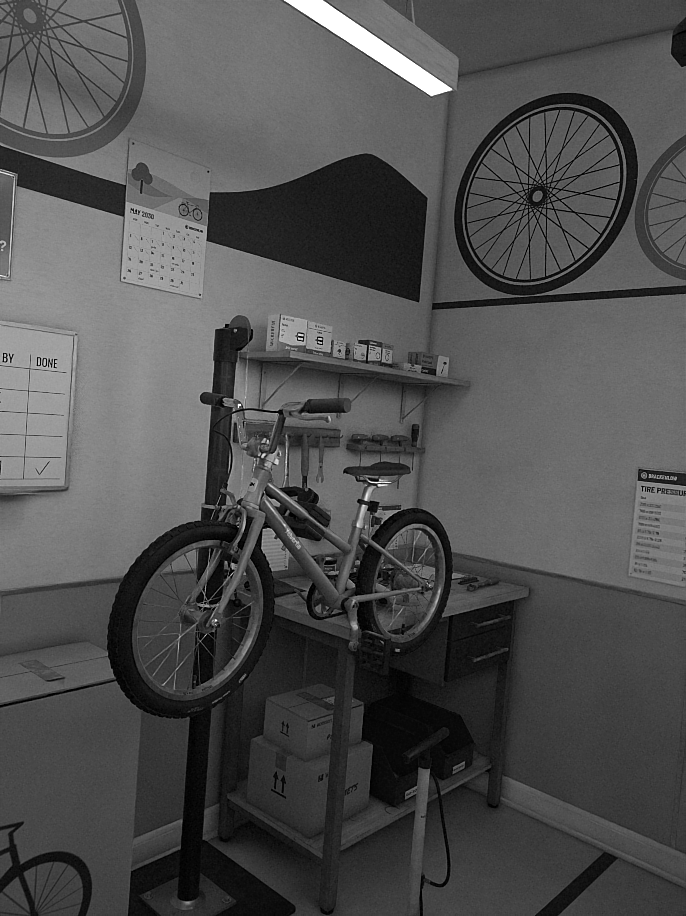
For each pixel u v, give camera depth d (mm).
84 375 2119
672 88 2618
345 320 2904
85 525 2161
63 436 2073
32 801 1754
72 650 2071
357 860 2523
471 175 3187
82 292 2094
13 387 1960
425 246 3241
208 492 2150
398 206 3082
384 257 3043
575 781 2805
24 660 1962
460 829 2771
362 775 2502
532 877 2502
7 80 1897
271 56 2522
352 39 1628
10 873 1729
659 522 2611
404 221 3119
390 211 3047
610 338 2752
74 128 2037
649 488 2638
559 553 2871
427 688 3284
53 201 2011
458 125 3239
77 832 1848
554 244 2915
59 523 2101
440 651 2598
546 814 2869
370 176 2939
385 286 3064
